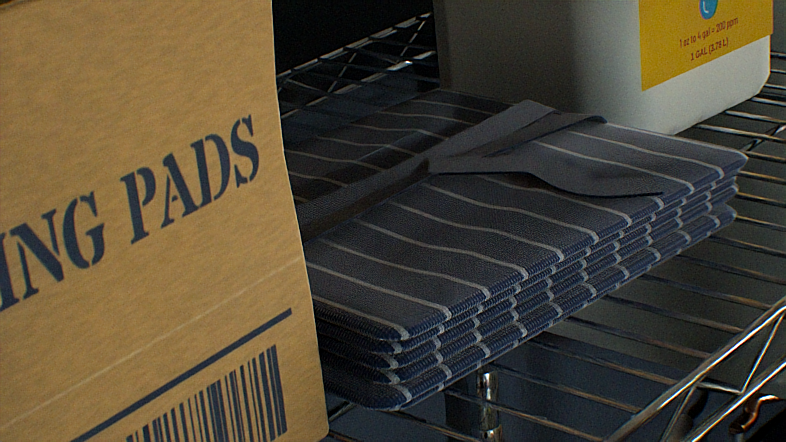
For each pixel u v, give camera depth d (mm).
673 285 716
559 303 678
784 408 1783
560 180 724
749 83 912
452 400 1311
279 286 584
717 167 734
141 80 513
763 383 686
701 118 893
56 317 502
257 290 575
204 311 554
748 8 894
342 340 629
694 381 639
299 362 600
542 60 864
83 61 494
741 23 893
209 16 533
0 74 471
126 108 510
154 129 522
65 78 489
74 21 489
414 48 1192
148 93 517
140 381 536
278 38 1084
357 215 708
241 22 545
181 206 537
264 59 559
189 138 535
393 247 691
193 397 557
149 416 542
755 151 1122
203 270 551
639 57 841
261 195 570
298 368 600
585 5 831
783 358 701
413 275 659
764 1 903
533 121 804
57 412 509
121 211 516
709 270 1184
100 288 514
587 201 709
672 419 637
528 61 872
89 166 502
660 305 1225
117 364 526
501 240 679
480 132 790
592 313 1273
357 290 648
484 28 888
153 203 527
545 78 867
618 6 828
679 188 715
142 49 512
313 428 613
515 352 1367
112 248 515
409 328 612
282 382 594
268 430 592
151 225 528
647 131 787
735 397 674
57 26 484
